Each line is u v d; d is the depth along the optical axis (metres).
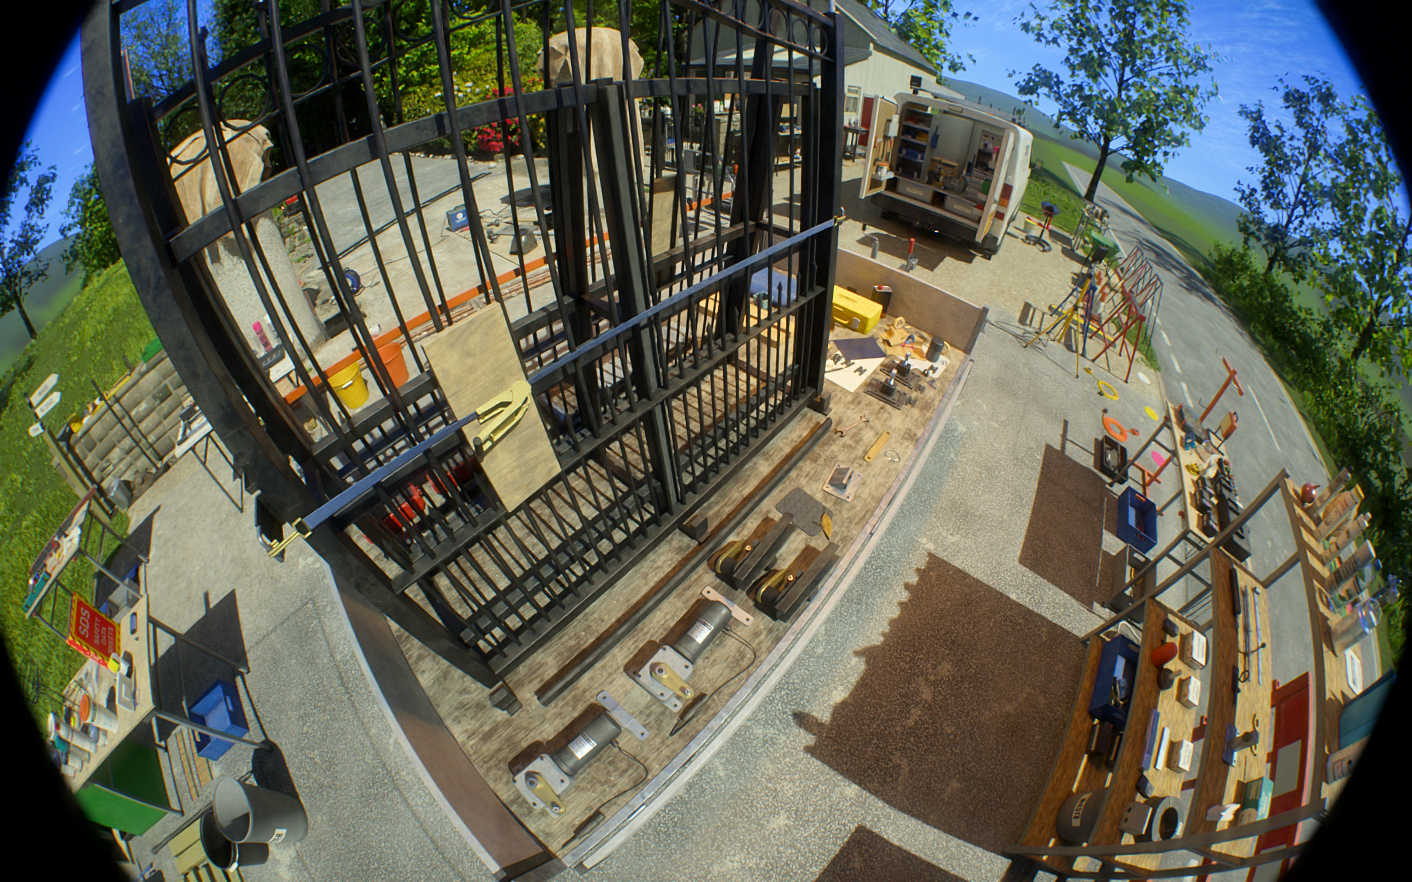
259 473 0.404
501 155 9.503
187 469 2.071
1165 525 1.967
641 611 1.192
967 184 5.006
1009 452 2.515
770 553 1.355
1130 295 3.129
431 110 10.809
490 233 4.939
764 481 1.614
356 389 2.633
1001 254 5.348
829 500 1.552
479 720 0.945
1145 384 3.212
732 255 1.722
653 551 1.396
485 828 0.593
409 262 4.697
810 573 1.248
